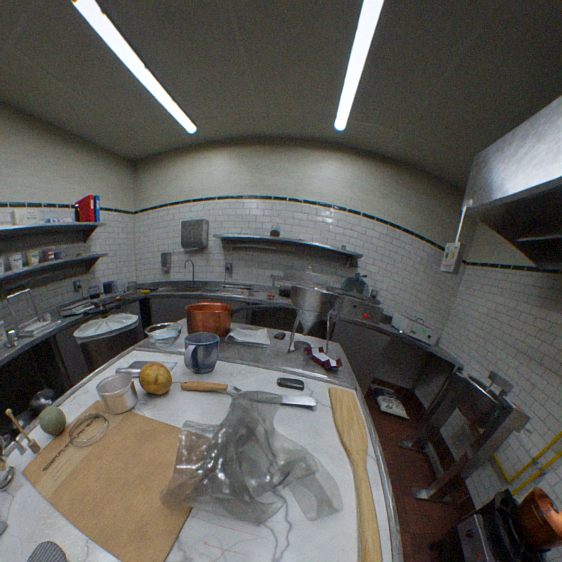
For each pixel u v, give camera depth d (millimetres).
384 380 2308
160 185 1255
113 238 1496
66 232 950
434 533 969
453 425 1414
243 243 1699
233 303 1648
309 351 619
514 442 669
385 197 931
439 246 1024
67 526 203
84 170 647
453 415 1429
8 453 258
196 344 446
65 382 1203
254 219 1488
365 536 218
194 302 1711
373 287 1647
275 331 821
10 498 200
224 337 710
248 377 521
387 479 294
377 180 829
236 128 651
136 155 871
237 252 1782
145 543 209
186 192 1327
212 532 235
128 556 193
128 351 602
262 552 220
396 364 2114
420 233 1037
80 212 891
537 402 487
